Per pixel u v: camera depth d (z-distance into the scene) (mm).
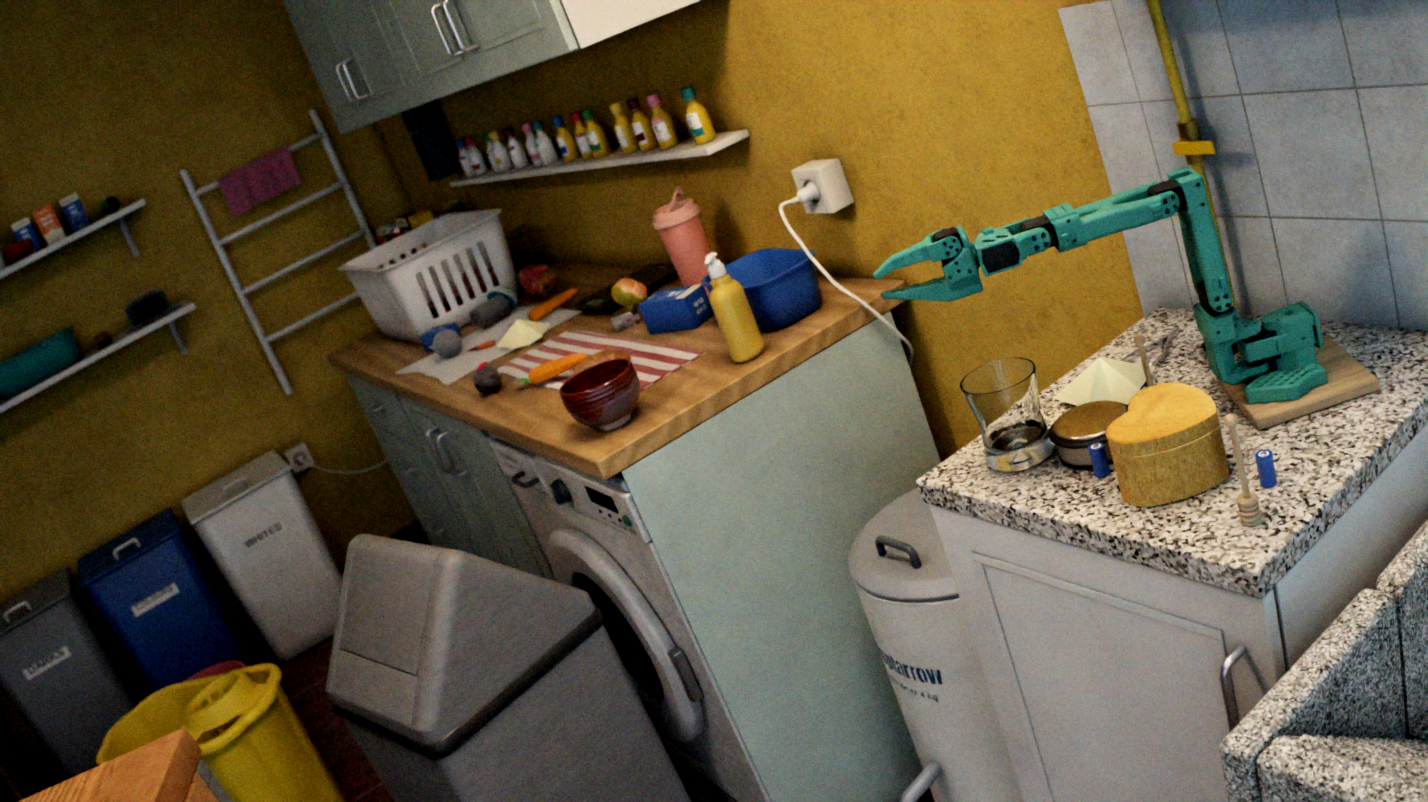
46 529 3613
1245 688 1039
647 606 1949
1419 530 954
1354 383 1129
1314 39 1137
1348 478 1014
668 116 2274
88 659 3399
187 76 3667
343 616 1947
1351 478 1016
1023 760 1462
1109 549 1108
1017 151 1615
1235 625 1013
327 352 4036
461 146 3257
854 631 2024
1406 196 1134
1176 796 1214
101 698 3434
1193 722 1130
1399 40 1054
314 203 3945
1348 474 1018
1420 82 1057
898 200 1893
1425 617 928
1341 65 1125
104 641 3571
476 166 3201
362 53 2710
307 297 3976
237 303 3857
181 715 2808
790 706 1976
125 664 3793
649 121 2348
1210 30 1242
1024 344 1810
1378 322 1240
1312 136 1199
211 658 3607
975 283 1167
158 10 3585
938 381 2051
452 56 2179
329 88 3088
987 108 1620
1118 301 1595
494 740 1790
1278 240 1308
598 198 2819
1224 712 1081
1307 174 1229
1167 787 1221
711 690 1922
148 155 3640
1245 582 968
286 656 3739
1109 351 1457
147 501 3778
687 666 1938
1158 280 1503
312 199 3845
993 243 1133
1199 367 1325
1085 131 1491
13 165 3422
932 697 1724
